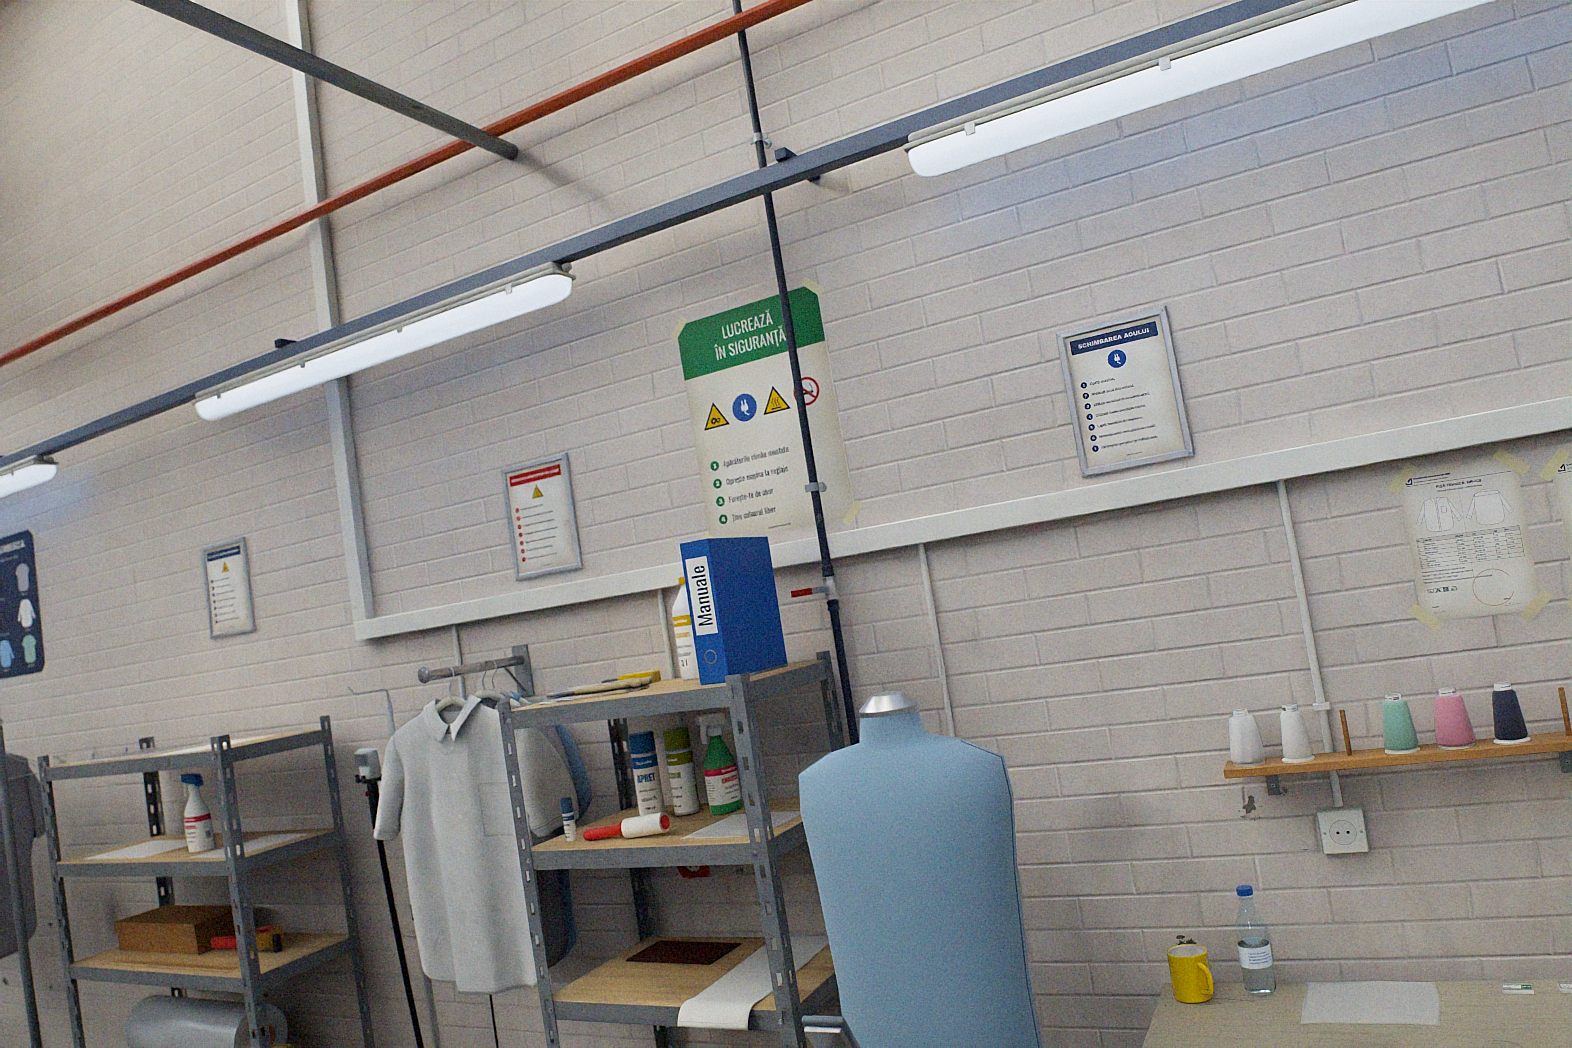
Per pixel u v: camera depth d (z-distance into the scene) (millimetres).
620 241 2779
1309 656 2167
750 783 2226
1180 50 2118
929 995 1842
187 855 3243
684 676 2662
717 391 2817
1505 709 1937
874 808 1904
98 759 3442
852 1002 1932
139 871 3241
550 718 2466
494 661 2987
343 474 3396
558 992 2517
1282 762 2117
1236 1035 1957
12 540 4370
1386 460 2084
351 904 3352
